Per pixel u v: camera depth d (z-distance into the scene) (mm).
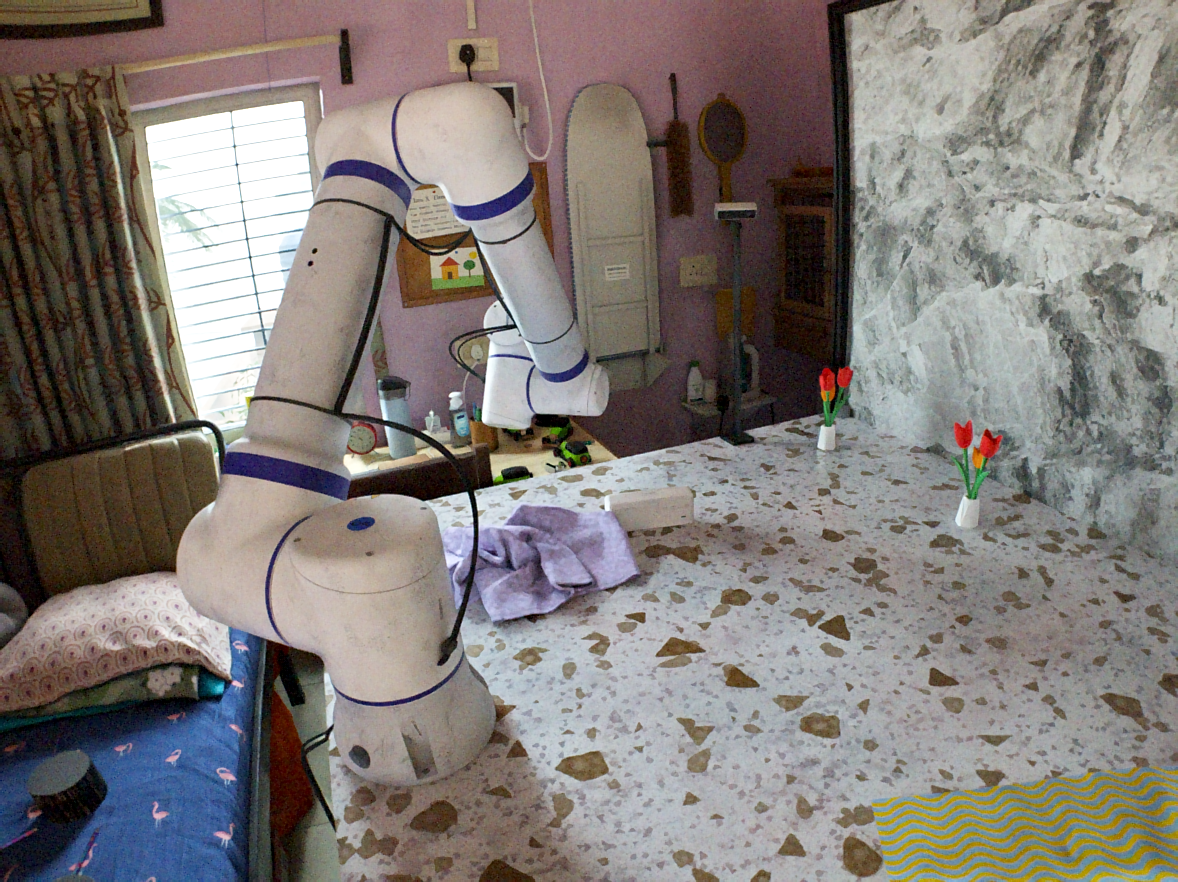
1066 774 556
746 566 1028
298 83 1726
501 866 552
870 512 1157
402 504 674
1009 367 1142
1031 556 956
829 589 947
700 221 2305
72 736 1099
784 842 554
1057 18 843
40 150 1323
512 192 856
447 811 617
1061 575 894
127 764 1043
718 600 948
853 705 718
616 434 2455
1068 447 1041
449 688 667
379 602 586
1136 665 678
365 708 631
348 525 635
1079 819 501
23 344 1489
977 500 1052
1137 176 802
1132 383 893
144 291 1612
